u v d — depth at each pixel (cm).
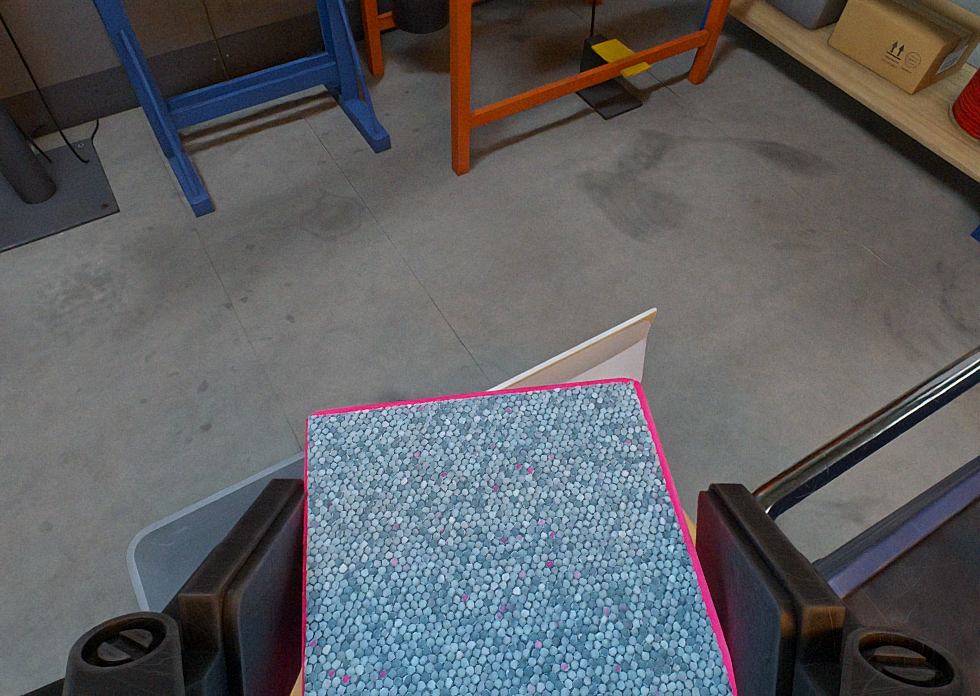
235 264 168.5
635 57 191.6
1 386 147.3
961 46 184.1
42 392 146.6
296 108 204.9
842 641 9.0
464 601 10.9
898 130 202.3
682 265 170.2
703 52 205.2
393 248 172.3
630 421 13.0
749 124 203.1
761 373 151.8
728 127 202.1
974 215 181.8
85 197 179.9
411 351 154.0
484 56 221.9
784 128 202.2
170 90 205.7
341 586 11.1
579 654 10.5
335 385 148.6
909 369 152.9
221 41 202.8
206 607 8.8
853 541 78.1
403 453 12.5
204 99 183.5
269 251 171.1
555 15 236.8
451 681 10.3
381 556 11.4
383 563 11.3
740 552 10.1
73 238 172.9
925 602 39.7
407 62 219.4
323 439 12.7
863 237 176.6
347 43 186.0
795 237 176.3
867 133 201.3
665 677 10.3
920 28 182.6
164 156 191.5
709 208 182.1
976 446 142.0
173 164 182.3
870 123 204.1
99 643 8.5
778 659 8.7
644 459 12.5
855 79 193.8
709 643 10.6
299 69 191.5
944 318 161.5
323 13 184.9
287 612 11.0
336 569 11.3
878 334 158.5
